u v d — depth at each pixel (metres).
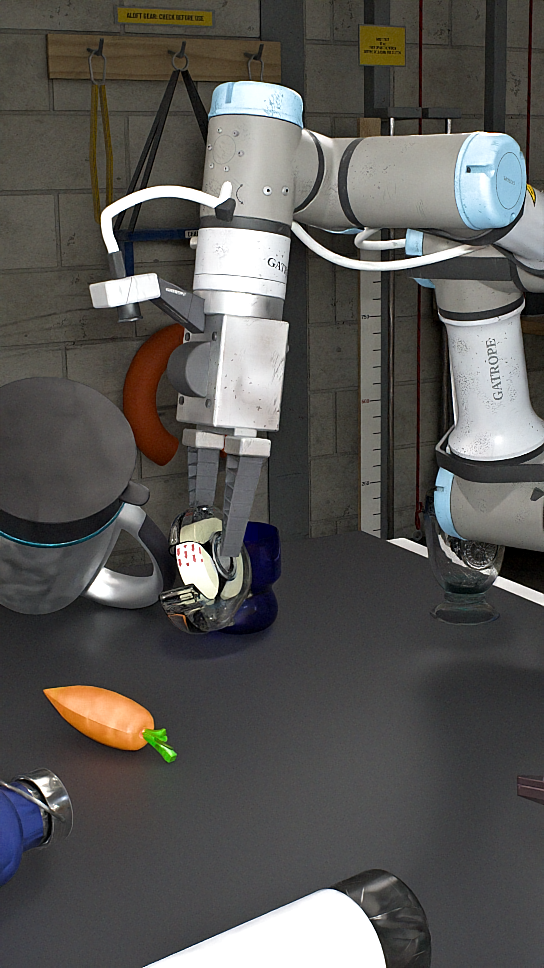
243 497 0.894
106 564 4.168
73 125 3.859
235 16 4.032
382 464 4.349
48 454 1.255
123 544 4.184
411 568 1.573
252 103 0.884
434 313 4.543
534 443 1.196
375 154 0.926
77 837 0.941
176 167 4.033
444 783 1.015
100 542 1.306
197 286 0.907
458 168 0.883
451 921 0.826
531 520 1.196
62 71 3.790
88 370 4.020
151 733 1.068
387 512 4.152
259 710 1.161
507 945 0.799
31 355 3.927
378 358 4.021
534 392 4.853
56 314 3.940
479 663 1.263
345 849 0.918
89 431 1.277
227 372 0.886
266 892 0.864
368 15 4.054
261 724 1.131
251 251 0.891
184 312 0.895
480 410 1.188
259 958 0.674
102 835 0.943
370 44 4.041
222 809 0.979
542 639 1.325
